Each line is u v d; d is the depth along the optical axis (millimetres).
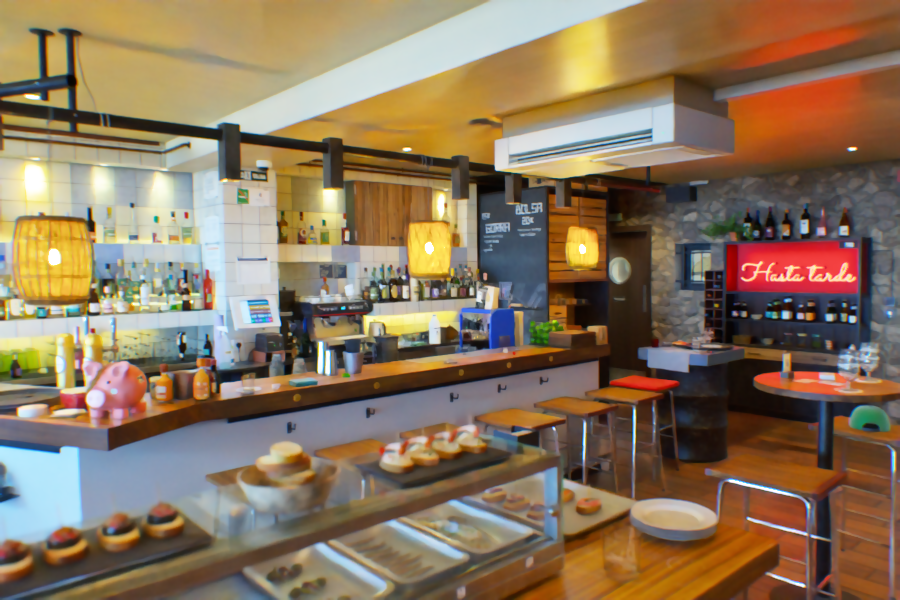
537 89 3026
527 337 6684
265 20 2681
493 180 7156
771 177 7025
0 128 2946
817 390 2820
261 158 4825
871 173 6329
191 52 3065
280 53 3094
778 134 4920
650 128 3411
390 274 6143
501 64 2645
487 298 4974
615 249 8645
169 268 5211
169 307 5006
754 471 2680
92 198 5025
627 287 8533
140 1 2477
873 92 3734
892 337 6256
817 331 6736
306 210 5893
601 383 7097
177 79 3496
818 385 2934
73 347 3449
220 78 3487
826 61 3148
